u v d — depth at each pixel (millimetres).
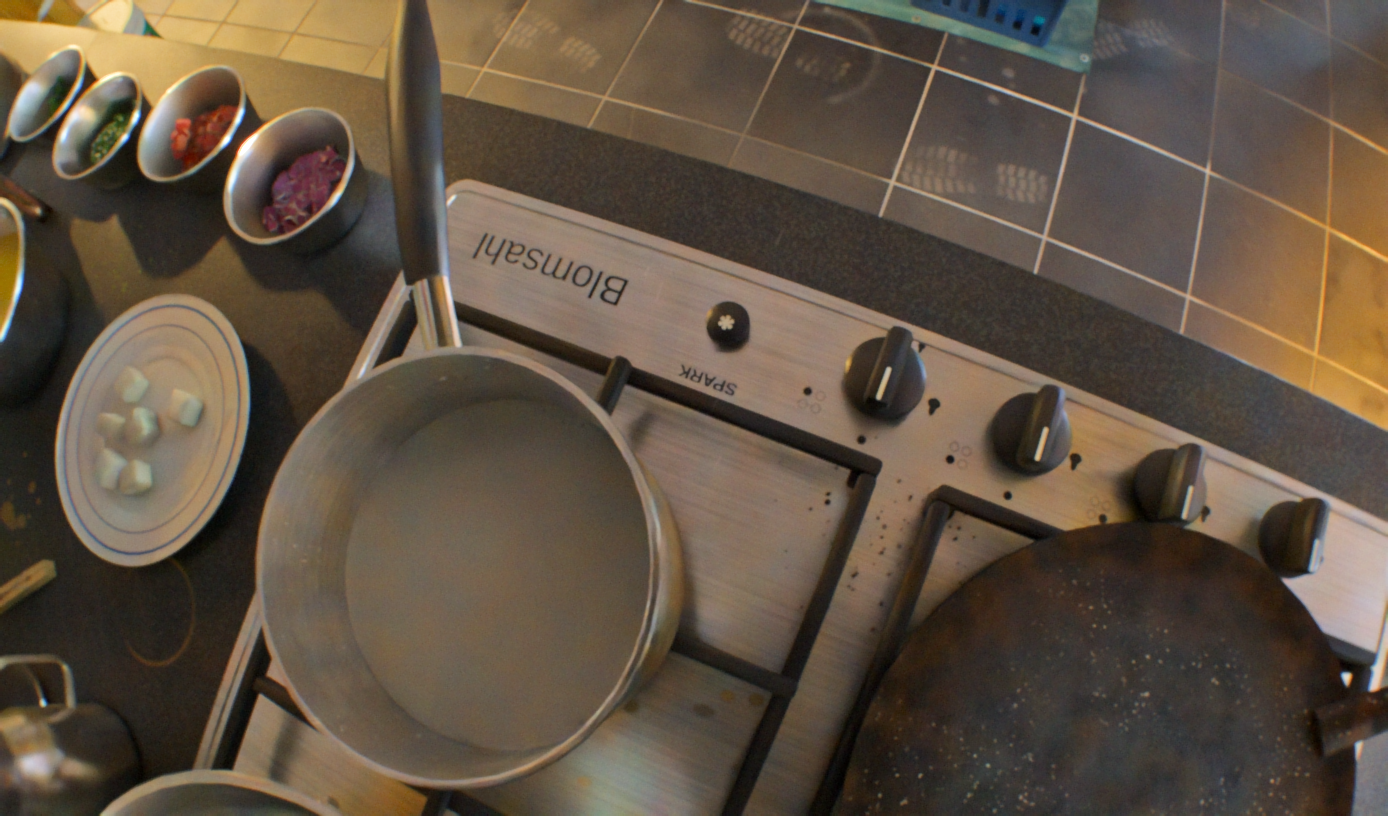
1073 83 1417
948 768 280
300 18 1671
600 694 273
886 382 333
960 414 360
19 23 546
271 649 230
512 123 431
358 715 246
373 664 283
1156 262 1311
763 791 328
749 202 403
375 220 425
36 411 424
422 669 281
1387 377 1210
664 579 248
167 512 384
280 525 249
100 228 454
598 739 340
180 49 489
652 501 232
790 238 396
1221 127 1367
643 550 284
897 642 308
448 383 276
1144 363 363
